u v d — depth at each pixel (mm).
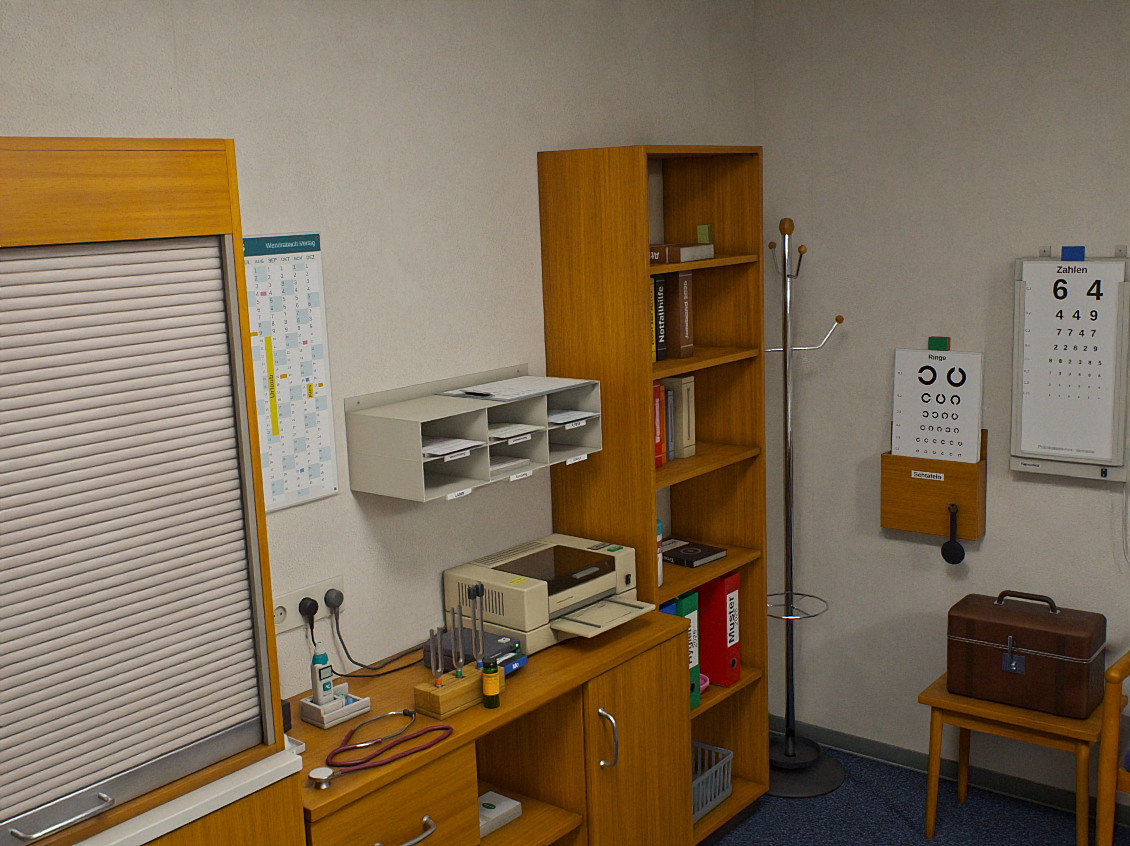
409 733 2517
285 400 2644
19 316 1799
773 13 3911
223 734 2132
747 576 3665
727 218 3512
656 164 3596
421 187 2908
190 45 2408
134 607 1983
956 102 3600
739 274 3517
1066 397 3458
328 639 2802
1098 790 3072
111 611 1954
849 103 3803
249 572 2151
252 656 2171
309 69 2631
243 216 2534
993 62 3517
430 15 2885
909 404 3809
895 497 3834
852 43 3766
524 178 3181
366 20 2739
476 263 3071
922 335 3778
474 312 3080
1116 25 3304
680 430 3451
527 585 2898
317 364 2702
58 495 1868
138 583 1985
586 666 2837
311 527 2738
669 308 3362
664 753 3096
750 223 3469
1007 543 3718
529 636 2893
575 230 3169
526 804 2967
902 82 3690
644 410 3126
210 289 2044
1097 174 3394
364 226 2784
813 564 4143
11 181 1752
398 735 2510
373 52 2762
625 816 2987
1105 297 3351
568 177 3156
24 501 1828
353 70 2723
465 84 2991
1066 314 3422
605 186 3089
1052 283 3432
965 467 3679
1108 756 3045
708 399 3650
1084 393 3426
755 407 3555
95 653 1937
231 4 2471
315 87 2647
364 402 2821
